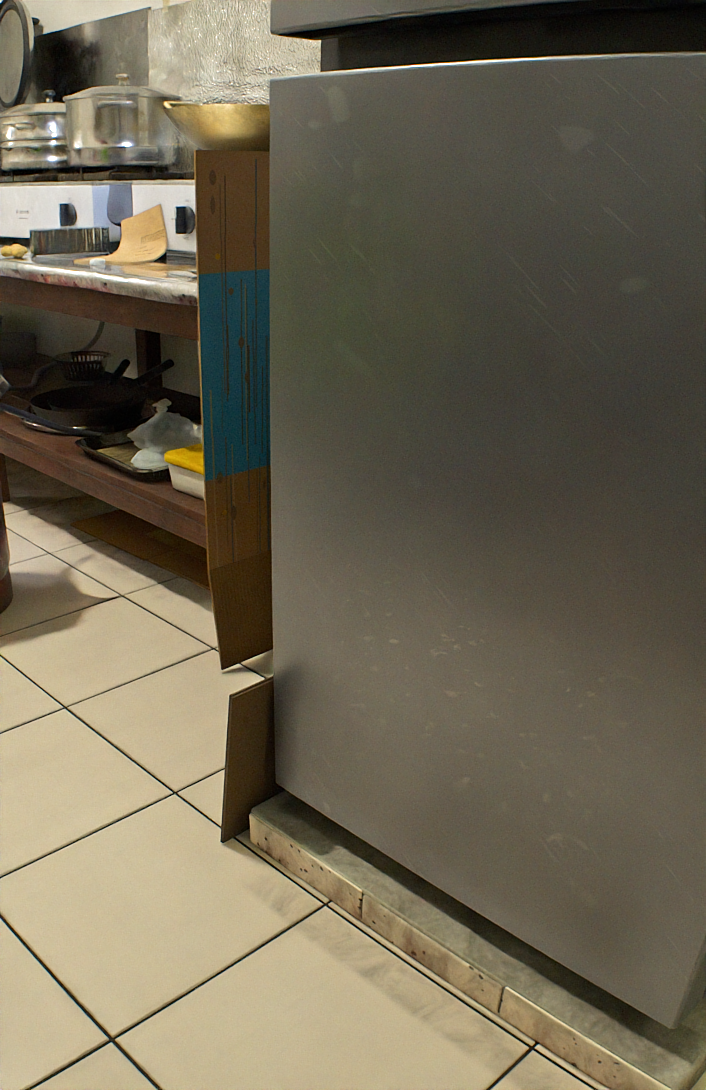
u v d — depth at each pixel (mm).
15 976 940
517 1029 897
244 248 1344
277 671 1054
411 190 724
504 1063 857
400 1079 839
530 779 821
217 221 1294
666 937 758
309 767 1066
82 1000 916
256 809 1145
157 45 2229
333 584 938
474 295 713
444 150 690
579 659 743
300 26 752
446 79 668
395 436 817
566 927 841
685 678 677
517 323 692
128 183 1969
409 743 926
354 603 923
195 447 1742
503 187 664
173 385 2609
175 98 2022
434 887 1020
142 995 928
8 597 1768
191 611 1783
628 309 624
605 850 780
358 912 1035
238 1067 848
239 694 1041
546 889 846
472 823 893
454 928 960
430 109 687
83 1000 916
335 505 901
